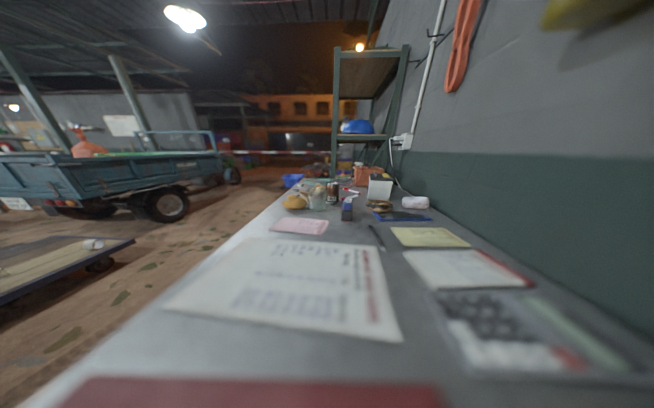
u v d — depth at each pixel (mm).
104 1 2135
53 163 1197
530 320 211
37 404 148
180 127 4386
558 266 293
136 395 143
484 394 156
